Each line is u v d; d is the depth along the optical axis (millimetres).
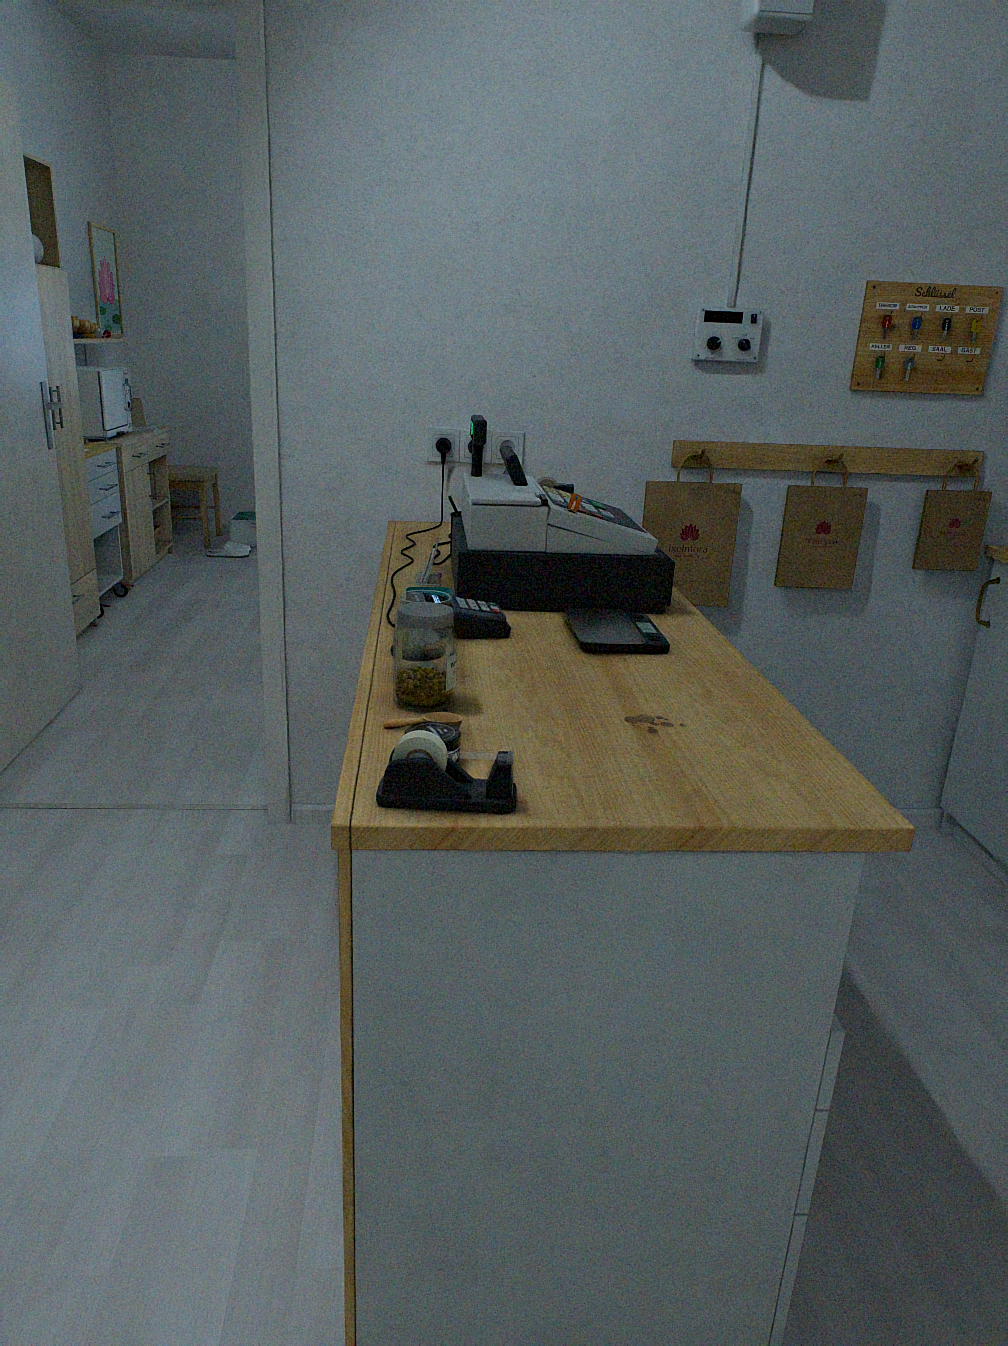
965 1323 1466
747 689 1408
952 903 2592
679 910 1056
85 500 4383
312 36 2199
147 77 5950
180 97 5997
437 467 2547
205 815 2888
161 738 3410
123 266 6301
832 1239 1595
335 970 2213
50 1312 1424
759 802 1059
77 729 3455
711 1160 1184
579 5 2211
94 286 5749
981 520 2643
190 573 5691
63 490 4111
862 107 2320
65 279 4094
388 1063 1102
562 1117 1145
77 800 2945
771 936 1076
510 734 1212
